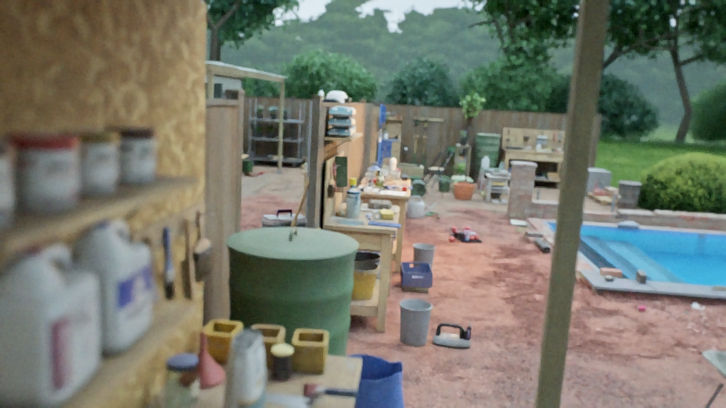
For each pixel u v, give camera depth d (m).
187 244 1.976
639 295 6.147
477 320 5.265
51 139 0.996
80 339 1.088
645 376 4.318
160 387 1.940
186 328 2.141
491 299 5.858
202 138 2.169
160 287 1.884
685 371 4.441
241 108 3.125
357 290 4.944
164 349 1.951
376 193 6.480
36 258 1.010
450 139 15.935
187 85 1.991
